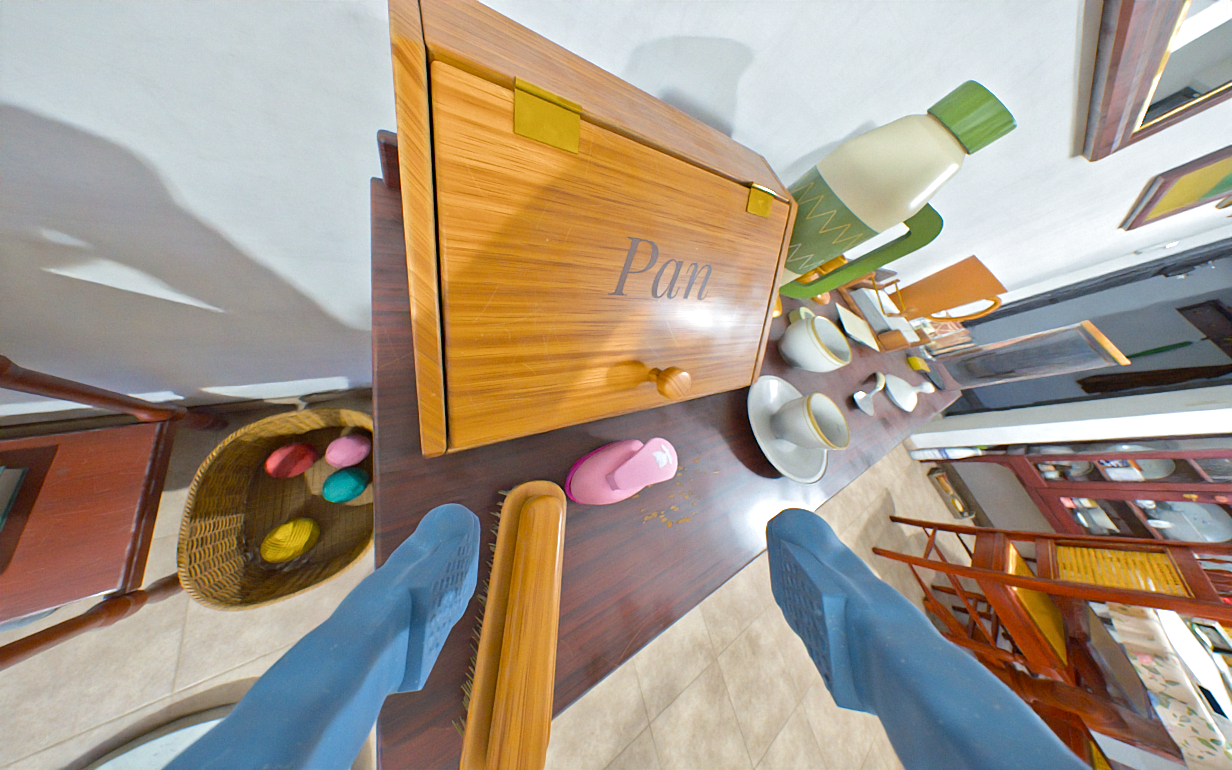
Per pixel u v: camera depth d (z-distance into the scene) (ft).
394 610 0.223
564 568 0.619
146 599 1.557
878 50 0.880
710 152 0.693
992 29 0.902
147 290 1.078
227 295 1.196
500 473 0.642
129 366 1.501
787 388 1.239
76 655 1.672
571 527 0.660
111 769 1.515
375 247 0.737
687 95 0.872
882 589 0.235
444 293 0.435
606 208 0.537
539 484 0.572
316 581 1.883
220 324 1.358
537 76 0.455
